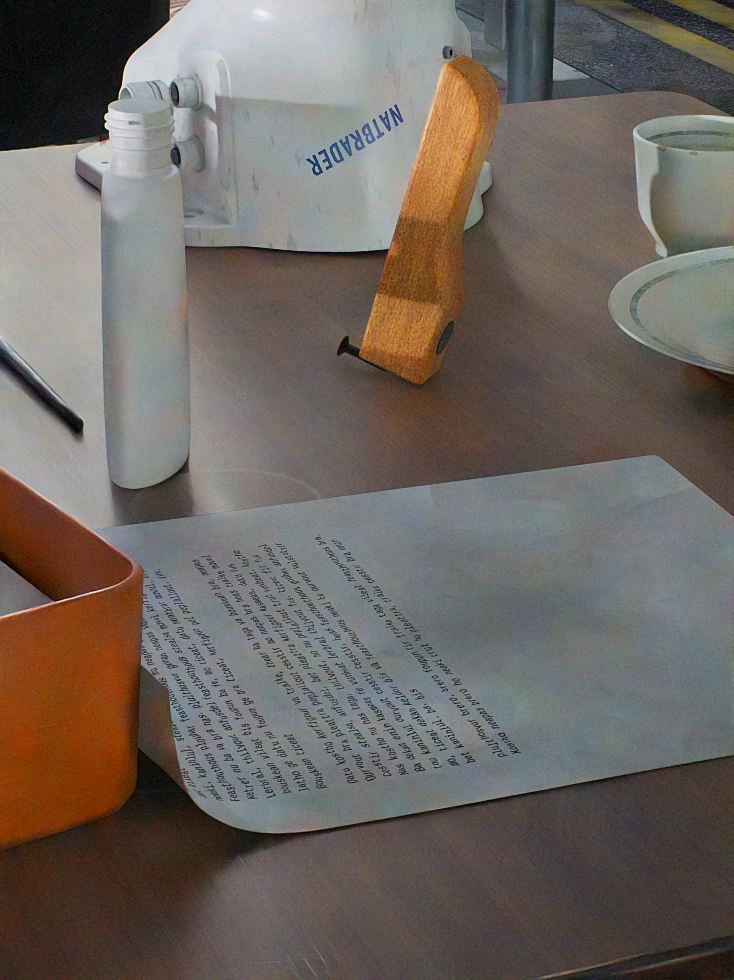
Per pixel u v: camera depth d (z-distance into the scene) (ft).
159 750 2.263
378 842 2.245
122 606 2.186
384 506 2.932
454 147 3.160
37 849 2.230
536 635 2.624
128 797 2.276
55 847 2.234
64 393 3.272
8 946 2.088
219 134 3.810
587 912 2.142
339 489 2.985
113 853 2.225
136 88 3.972
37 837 2.232
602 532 2.868
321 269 3.756
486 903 2.154
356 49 3.749
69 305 3.596
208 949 2.087
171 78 3.971
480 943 2.098
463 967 2.065
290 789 2.325
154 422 2.948
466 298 3.637
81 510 2.922
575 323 3.540
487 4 13.534
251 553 2.808
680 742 2.414
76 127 6.579
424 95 3.824
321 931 2.113
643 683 2.526
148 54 4.046
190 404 3.239
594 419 3.200
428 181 3.190
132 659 2.219
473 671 2.547
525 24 13.282
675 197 3.726
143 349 2.907
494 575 2.759
